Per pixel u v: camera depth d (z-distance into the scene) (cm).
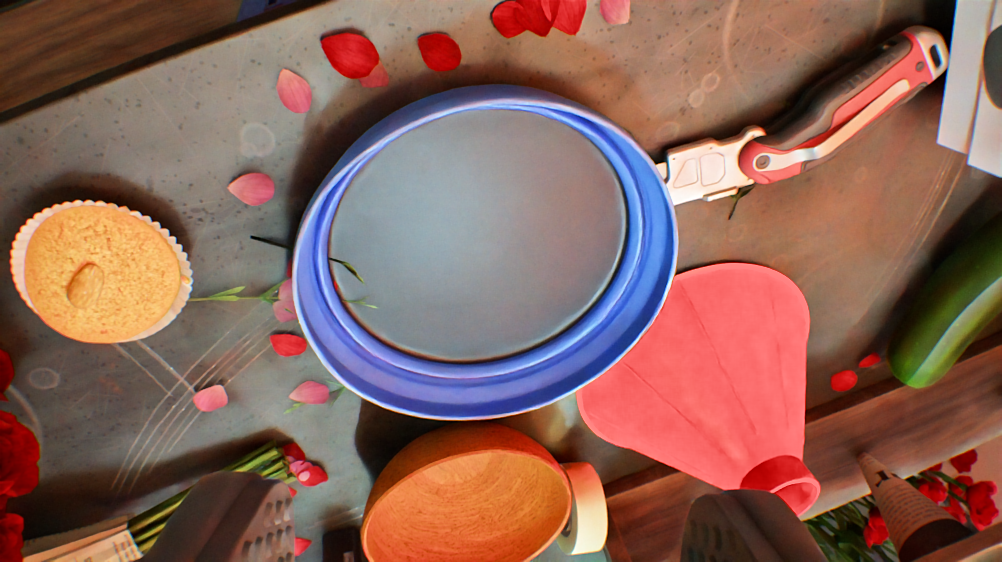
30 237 27.3
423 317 35.3
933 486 63.1
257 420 37.2
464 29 27.8
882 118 32.3
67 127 26.3
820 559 7.7
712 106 32.7
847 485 54.1
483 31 28.1
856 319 44.3
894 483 48.1
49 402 33.4
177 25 79.1
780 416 35.6
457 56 28.0
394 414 39.4
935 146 37.4
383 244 32.2
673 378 37.0
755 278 38.8
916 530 44.6
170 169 28.3
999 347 48.4
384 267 33.0
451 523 42.9
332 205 29.6
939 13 32.6
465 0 27.2
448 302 35.0
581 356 37.3
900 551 45.2
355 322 34.4
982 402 52.2
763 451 34.8
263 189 29.5
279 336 34.1
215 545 7.3
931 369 42.4
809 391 47.6
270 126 28.2
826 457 50.8
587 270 35.7
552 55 29.3
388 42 27.4
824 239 39.5
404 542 41.0
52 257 27.4
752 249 38.6
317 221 30.2
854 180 37.4
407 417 39.8
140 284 29.0
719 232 37.3
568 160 31.6
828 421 48.1
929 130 36.7
